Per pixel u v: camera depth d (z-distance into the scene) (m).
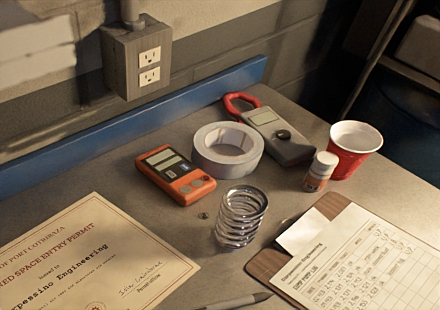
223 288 0.699
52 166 0.784
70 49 0.317
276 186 0.838
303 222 0.773
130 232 0.747
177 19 0.751
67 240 0.729
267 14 0.902
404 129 1.106
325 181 0.807
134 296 0.678
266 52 1.000
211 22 0.811
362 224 0.793
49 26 0.294
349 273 0.729
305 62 1.153
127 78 0.686
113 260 0.713
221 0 0.787
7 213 0.753
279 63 1.071
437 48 0.958
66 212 0.762
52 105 0.711
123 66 0.671
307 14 0.997
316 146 0.915
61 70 0.673
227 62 0.931
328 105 1.473
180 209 0.786
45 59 0.310
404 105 1.085
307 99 1.329
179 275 0.705
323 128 0.951
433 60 0.977
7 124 0.682
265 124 0.900
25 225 0.741
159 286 0.691
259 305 0.686
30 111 0.692
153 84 0.735
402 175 0.883
